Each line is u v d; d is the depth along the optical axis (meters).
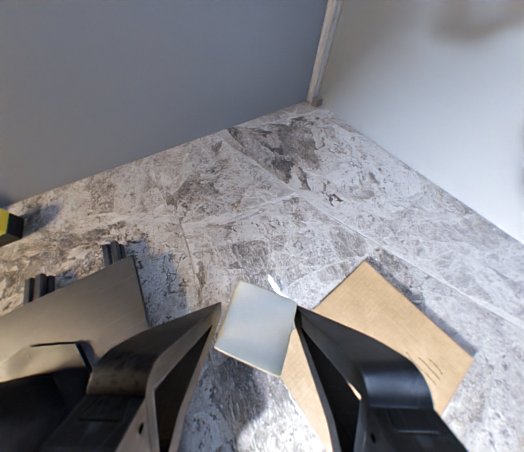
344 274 0.377
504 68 0.328
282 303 0.114
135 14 0.356
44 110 0.391
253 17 0.450
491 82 0.346
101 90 0.412
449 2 0.348
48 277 0.374
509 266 0.378
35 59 0.337
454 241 0.409
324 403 0.081
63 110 0.406
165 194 0.497
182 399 0.079
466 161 0.423
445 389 0.280
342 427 0.072
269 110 0.676
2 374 0.269
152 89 0.457
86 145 0.475
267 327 0.108
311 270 0.383
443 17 0.362
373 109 0.550
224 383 0.293
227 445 0.258
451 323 0.328
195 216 0.458
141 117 0.490
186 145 0.603
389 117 0.522
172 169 0.546
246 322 0.110
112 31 0.357
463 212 0.448
